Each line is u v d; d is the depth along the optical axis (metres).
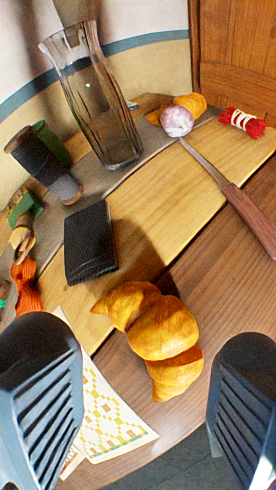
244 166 0.211
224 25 0.162
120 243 0.183
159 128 0.248
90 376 0.139
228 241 0.179
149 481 0.520
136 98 0.310
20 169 0.224
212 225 0.185
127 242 0.183
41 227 0.199
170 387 0.112
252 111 0.389
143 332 0.107
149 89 0.333
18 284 0.145
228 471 0.554
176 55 0.273
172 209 0.193
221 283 0.166
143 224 0.189
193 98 0.205
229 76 0.311
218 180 0.195
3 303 0.158
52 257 0.187
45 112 0.186
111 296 0.125
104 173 0.220
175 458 0.611
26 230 0.134
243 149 0.223
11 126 0.144
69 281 0.162
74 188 0.193
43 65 0.099
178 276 0.170
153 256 0.177
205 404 0.131
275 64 0.211
